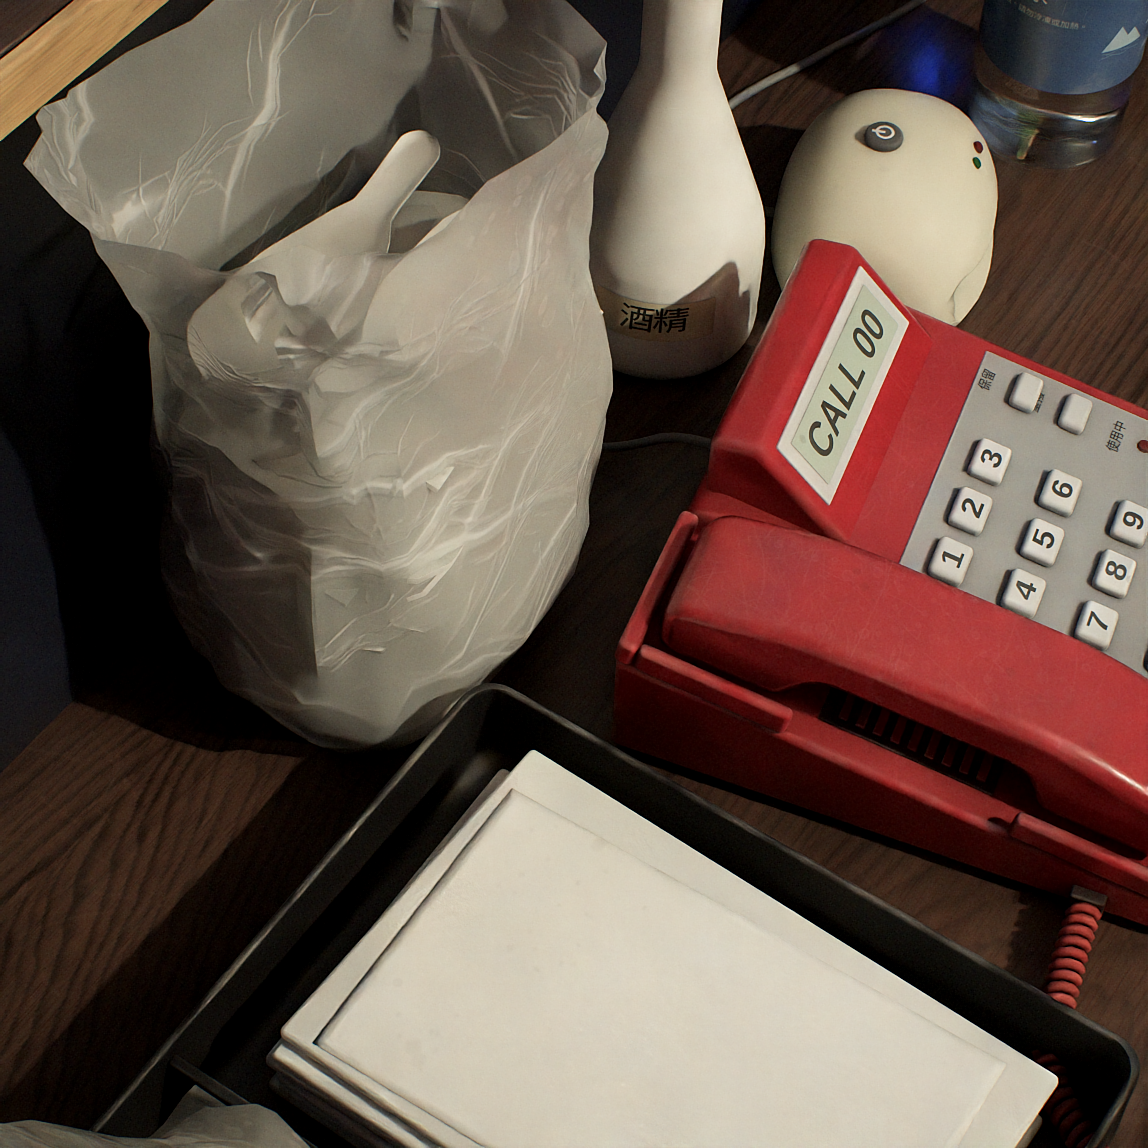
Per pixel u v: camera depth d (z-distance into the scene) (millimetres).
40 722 935
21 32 691
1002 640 882
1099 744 869
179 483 842
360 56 901
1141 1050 878
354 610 860
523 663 963
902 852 920
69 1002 877
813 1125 812
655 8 932
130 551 931
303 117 889
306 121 892
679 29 934
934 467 955
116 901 900
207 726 943
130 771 931
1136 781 869
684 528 920
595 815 877
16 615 886
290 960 875
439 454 819
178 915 897
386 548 824
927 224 1023
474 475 839
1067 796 880
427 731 937
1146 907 891
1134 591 941
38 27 694
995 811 894
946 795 894
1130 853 895
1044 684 876
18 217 778
